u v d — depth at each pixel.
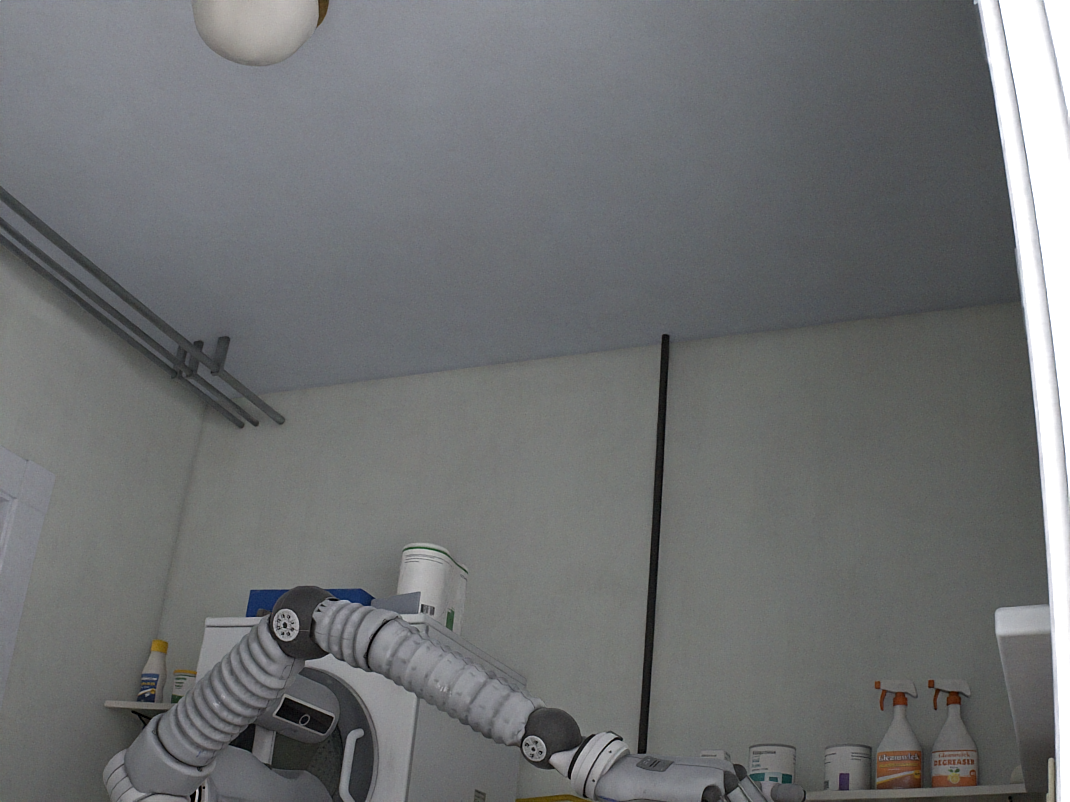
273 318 3.560
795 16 2.287
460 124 2.694
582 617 3.206
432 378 3.763
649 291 3.242
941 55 2.327
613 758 1.515
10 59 2.582
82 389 3.565
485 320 3.460
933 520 2.933
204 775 1.850
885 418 3.105
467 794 2.716
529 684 3.180
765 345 3.346
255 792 2.064
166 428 3.911
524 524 3.403
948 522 2.914
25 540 3.261
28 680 3.224
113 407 3.685
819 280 3.111
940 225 2.838
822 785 2.756
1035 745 1.450
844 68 2.401
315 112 2.695
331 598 1.756
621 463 3.365
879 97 2.465
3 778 3.082
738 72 2.451
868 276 3.069
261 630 1.760
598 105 2.592
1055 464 0.840
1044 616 1.030
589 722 3.065
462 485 3.544
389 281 3.319
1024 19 1.005
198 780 1.848
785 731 2.852
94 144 2.857
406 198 2.966
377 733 2.551
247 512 3.827
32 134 2.833
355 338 3.624
